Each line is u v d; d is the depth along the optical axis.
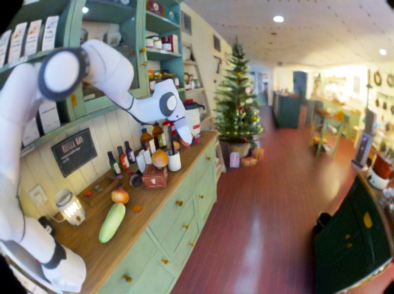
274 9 1.208
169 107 0.504
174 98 0.534
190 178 0.839
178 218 0.723
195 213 0.975
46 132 0.267
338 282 0.253
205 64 2.127
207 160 1.116
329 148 2.215
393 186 0.264
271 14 1.389
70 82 0.153
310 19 1.148
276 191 1.632
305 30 1.627
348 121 2.899
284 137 3.123
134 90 0.637
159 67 1.086
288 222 1.184
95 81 0.256
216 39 2.503
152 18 0.638
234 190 1.746
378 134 1.334
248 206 1.482
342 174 1.628
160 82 0.512
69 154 0.486
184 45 1.374
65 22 0.182
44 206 0.301
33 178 0.277
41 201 0.290
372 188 0.364
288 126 3.678
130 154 0.790
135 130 0.951
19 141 0.101
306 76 7.543
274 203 1.461
